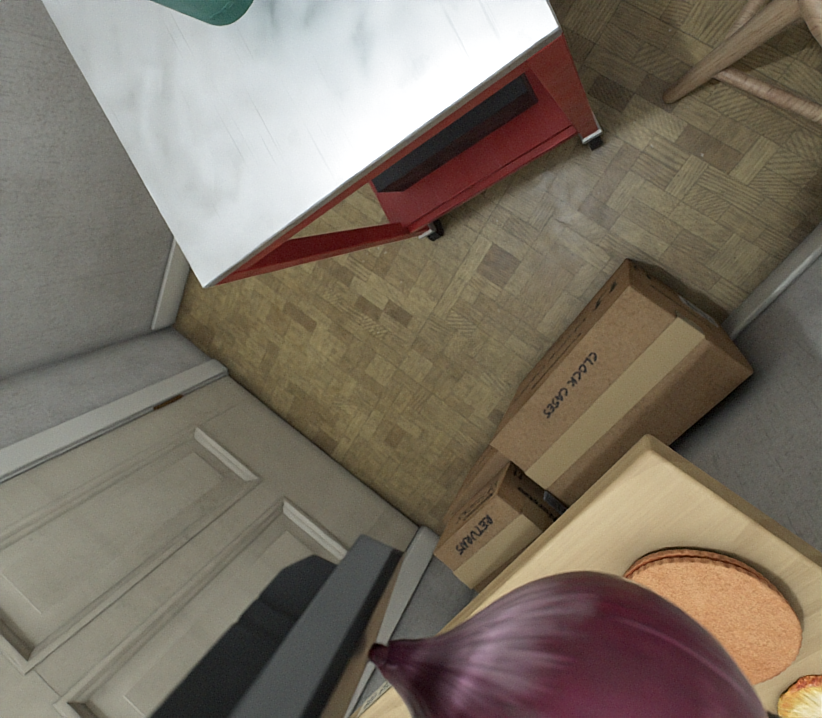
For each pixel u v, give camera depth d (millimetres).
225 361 1508
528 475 862
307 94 381
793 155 806
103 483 1051
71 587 872
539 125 752
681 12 807
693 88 755
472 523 871
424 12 328
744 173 841
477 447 1236
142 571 943
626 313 712
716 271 904
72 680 770
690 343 689
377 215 1147
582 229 976
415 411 1278
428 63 337
